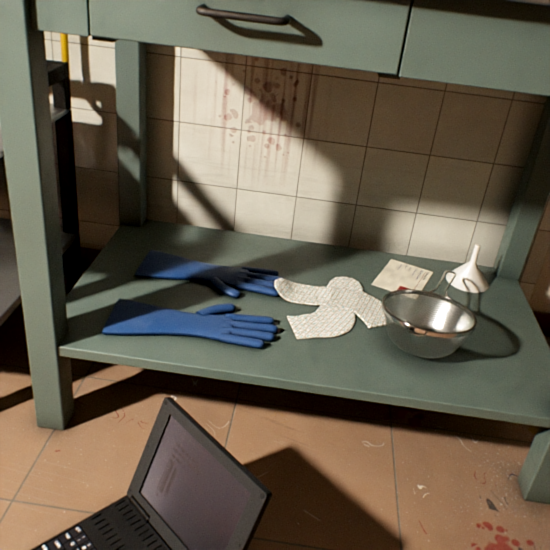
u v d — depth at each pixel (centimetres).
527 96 137.1
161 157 152.6
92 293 125.2
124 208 150.9
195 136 149.1
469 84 81.7
